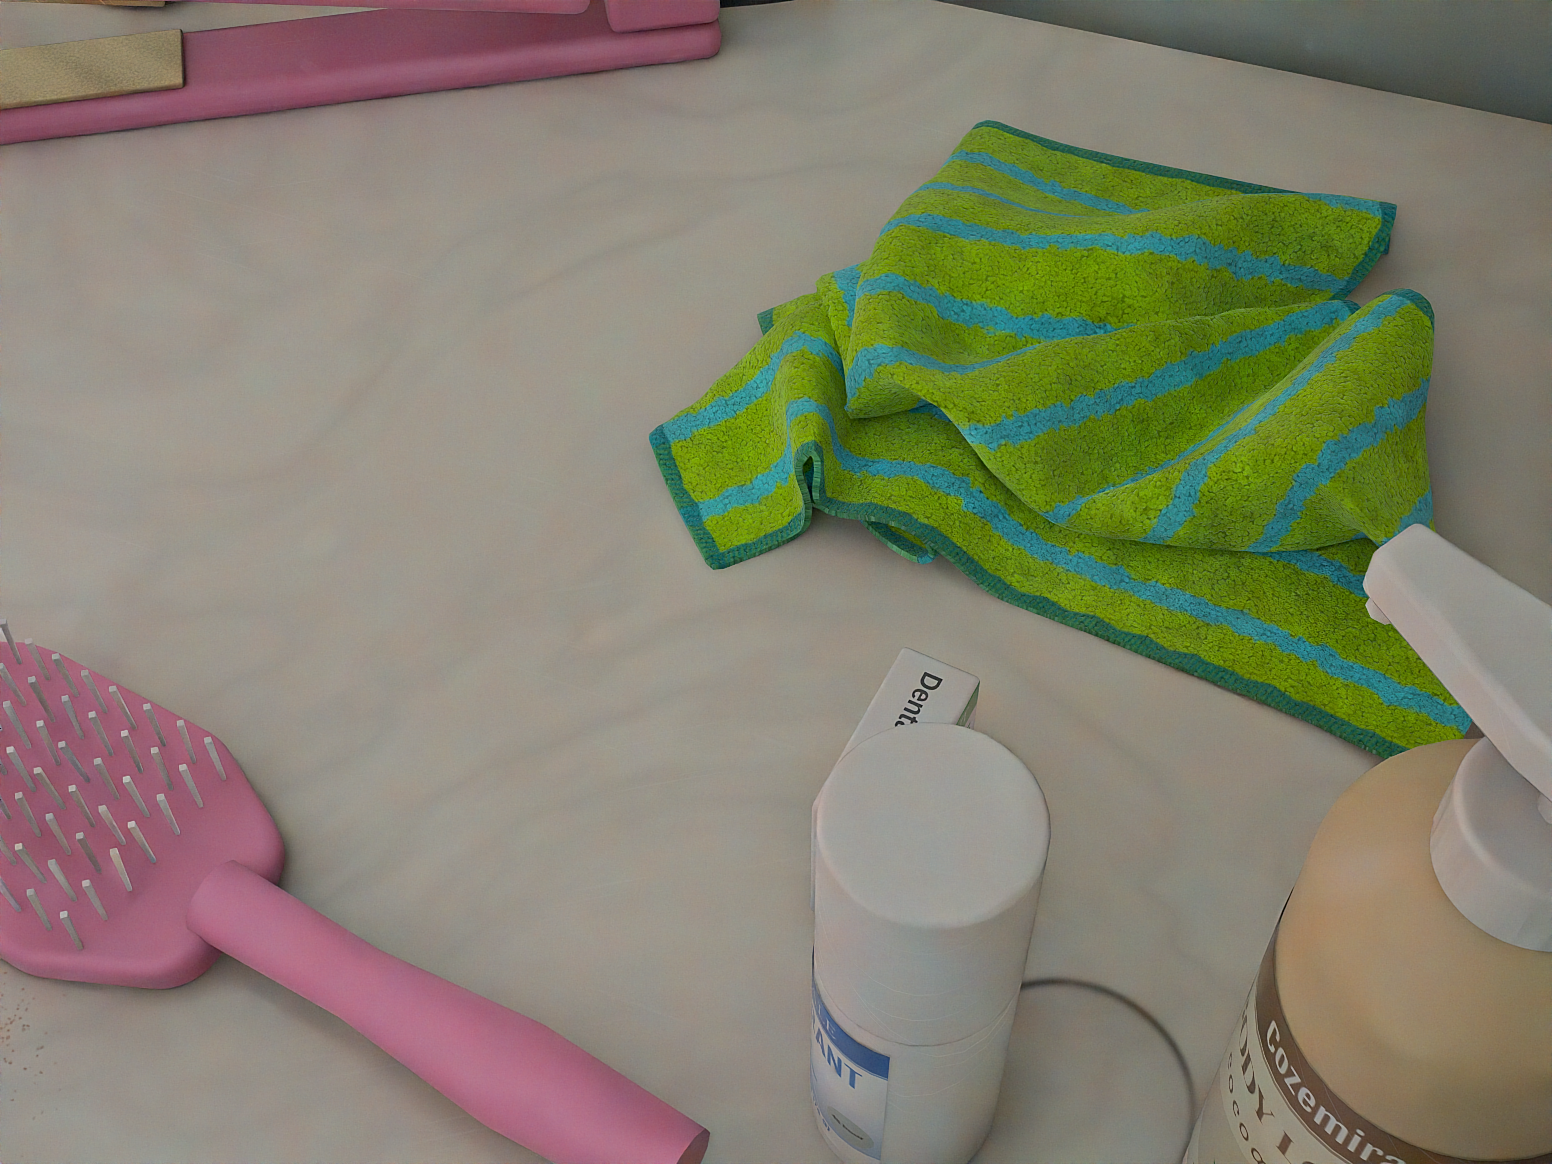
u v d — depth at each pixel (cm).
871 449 59.2
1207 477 56.1
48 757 54.0
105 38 68.2
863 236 65.4
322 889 53.3
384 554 58.9
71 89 66.9
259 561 58.8
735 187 66.6
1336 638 56.8
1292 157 67.2
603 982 51.9
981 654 57.0
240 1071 50.7
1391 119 68.1
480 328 63.4
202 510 59.8
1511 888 32.8
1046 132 67.8
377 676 56.7
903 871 38.9
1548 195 66.2
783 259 64.9
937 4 71.2
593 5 69.3
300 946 50.1
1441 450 60.7
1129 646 56.9
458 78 68.3
